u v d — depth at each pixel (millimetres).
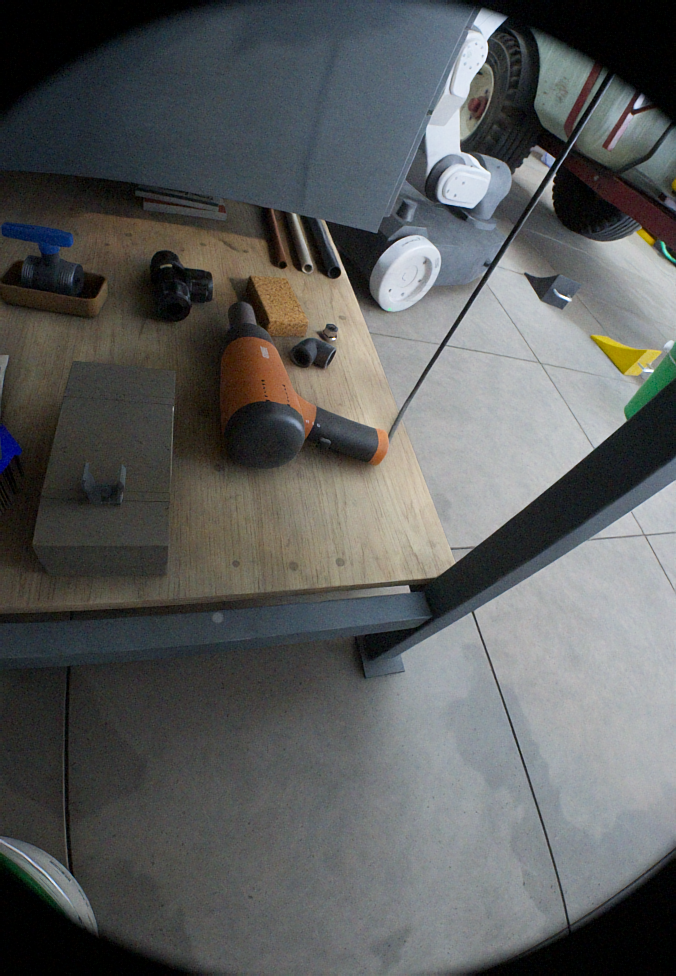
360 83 480
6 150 444
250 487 464
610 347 1526
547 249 2090
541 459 1025
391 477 540
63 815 405
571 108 1378
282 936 402
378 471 538
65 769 433
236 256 712
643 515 1046
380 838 490
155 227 690
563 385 1280
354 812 499
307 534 454
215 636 385
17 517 366
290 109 493
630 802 607
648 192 1652
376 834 492
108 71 407
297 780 502
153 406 407
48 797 409
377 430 521
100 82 416
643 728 693
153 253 646
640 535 1002
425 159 1097
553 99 1448
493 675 669
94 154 484
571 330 1558
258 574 412
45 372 460
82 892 360
